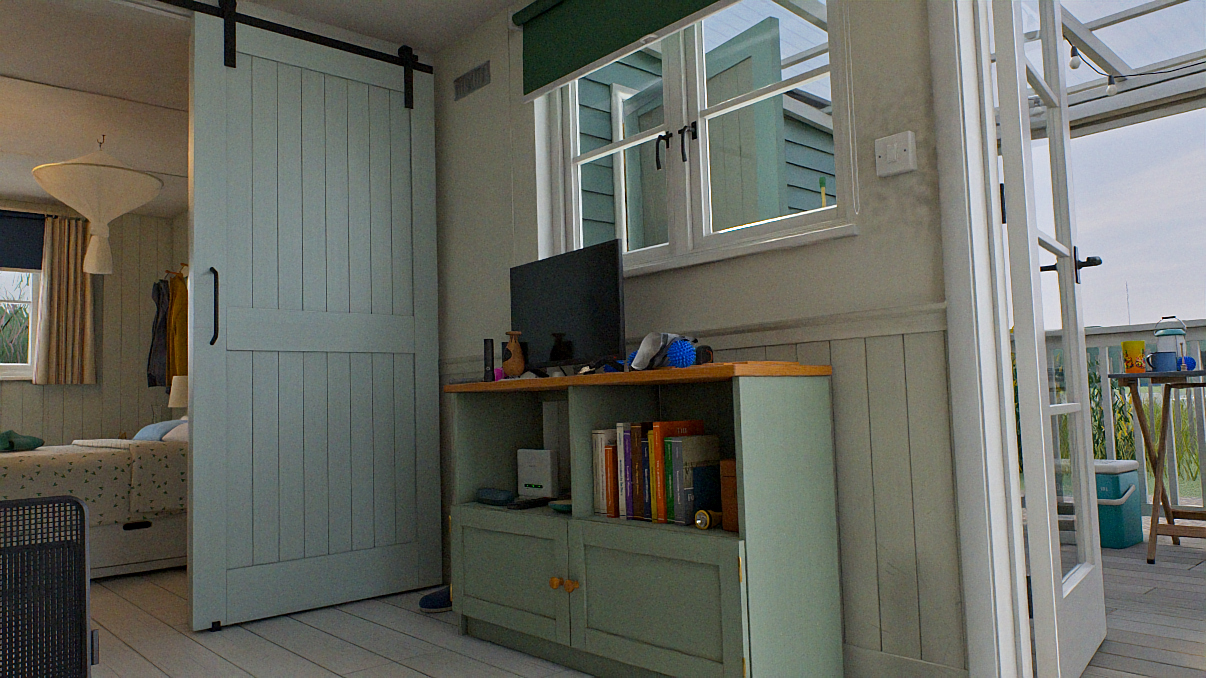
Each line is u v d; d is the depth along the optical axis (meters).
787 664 1.779
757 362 1.875
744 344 2.189
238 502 2.725
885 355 1.898
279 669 2.223
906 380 1.859
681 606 1.832
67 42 3.205
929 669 1.799
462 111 3.249
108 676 2.212
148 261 5.949
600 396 2.206
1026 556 3.407
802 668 1.812
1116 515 3.508
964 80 1.787
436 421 3.222
